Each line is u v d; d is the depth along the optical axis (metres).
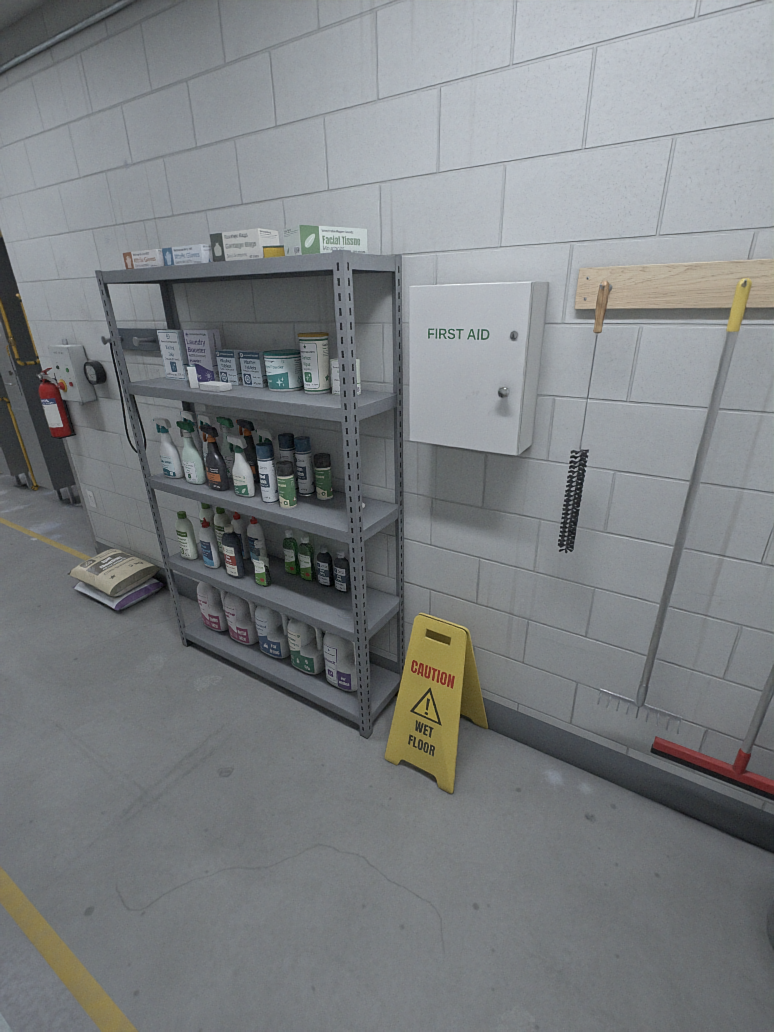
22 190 2.486
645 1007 1.269
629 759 1.773
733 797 1.614
